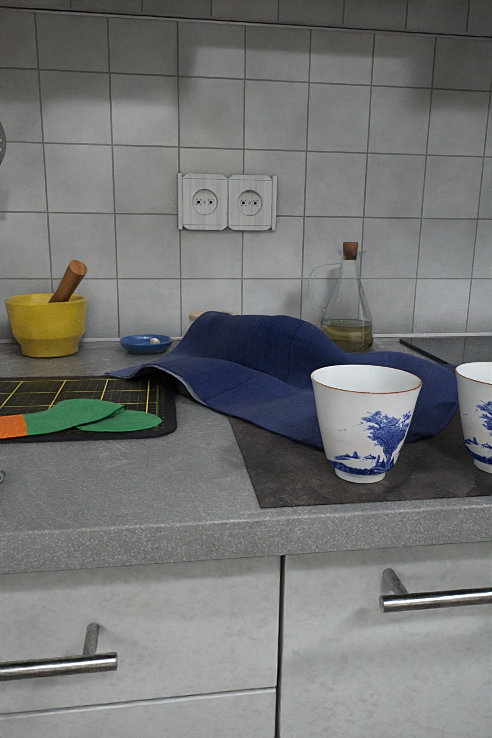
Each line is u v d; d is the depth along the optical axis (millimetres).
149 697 478
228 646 477
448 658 512
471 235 1024
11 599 440
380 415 430
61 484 457
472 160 994
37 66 868
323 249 993
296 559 467
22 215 913
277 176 954
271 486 456
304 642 487
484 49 954
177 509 421
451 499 442
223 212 946
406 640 501
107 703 478
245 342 749
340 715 509
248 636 477
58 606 447
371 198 984
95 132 900
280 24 903
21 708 463
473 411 470
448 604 445
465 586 497
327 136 951
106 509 419
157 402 650
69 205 919
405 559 482
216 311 880
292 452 523
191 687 481
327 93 935
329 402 442
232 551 412
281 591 485
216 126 923
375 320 1035
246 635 477
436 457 517
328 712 507
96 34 869
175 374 672
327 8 906
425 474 482
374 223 995
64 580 443
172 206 942
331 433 452
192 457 512
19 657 452
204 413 626
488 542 490
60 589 444
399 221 1000
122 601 454
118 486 455
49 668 410
